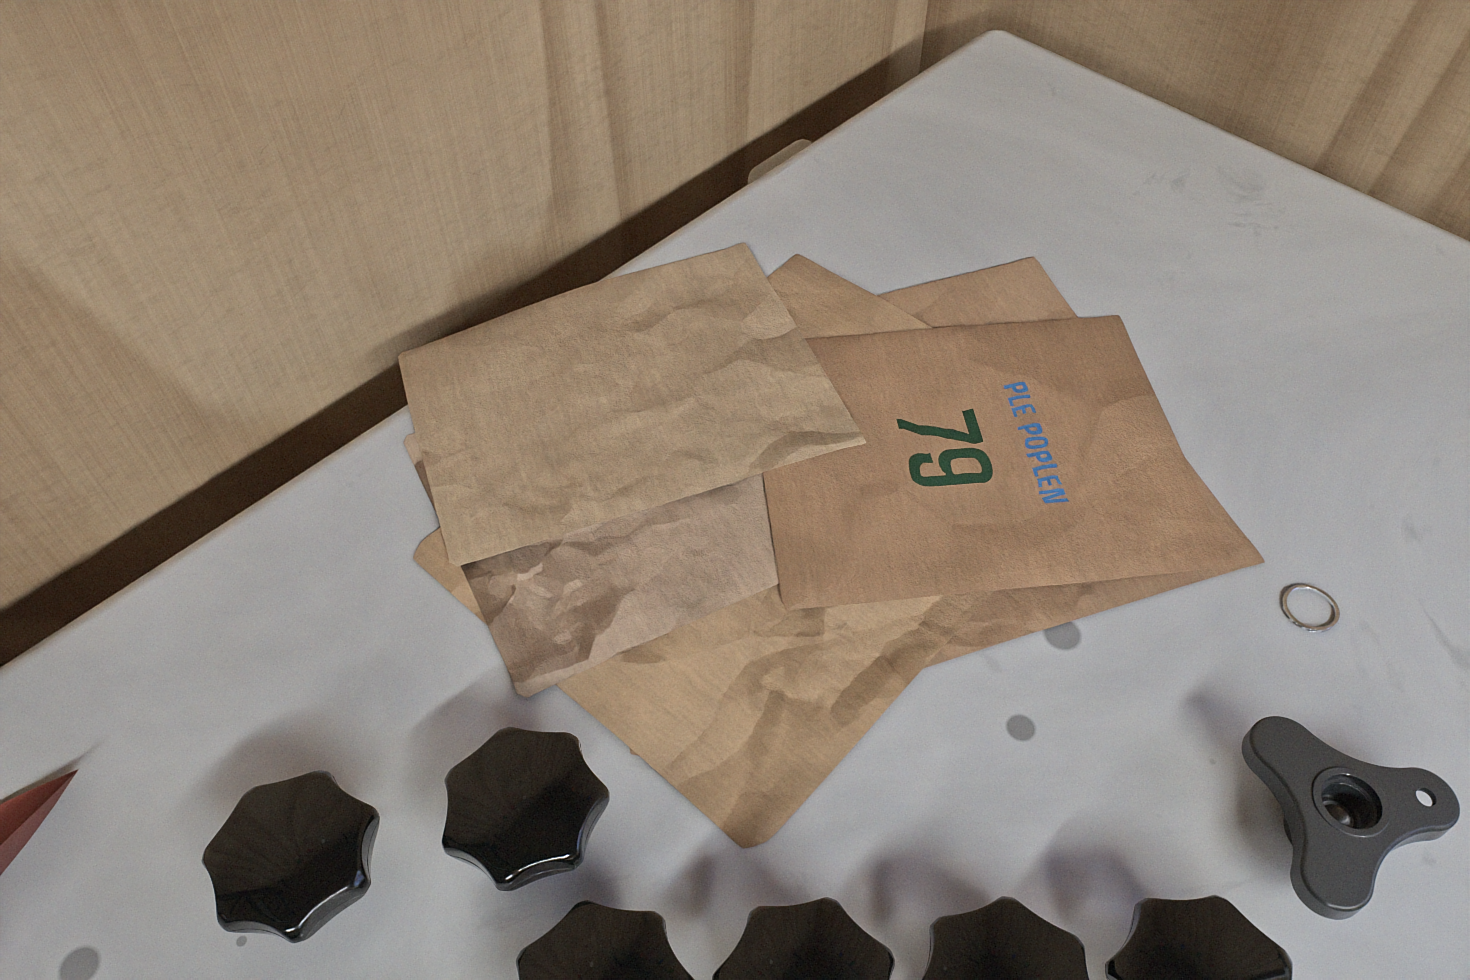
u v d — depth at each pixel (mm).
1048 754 396
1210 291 539
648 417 488
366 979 353
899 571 438
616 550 447
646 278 546
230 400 553
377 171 541
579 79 601
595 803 354
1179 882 369
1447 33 577
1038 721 404
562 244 663
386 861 376
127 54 429
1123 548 445
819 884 369
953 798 387
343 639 428
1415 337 519
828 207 581
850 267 553
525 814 349
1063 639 424
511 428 486
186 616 435
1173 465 472
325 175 521
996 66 657
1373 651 420
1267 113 668
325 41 484
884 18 770
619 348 515
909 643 420
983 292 538
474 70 549
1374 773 365
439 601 438
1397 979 350
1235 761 394
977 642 422
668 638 424
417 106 537
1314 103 646
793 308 532
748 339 515
